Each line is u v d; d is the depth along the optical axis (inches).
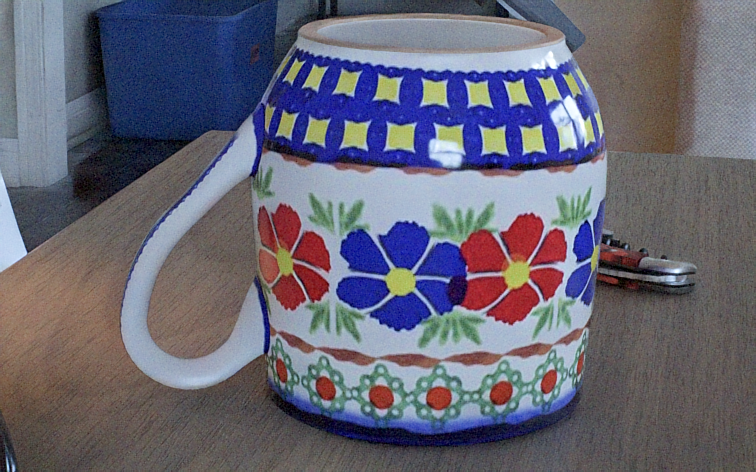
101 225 23.65
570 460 15.58
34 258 21.94
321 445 15.86
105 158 165.26
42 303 20.04
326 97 15.38
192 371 16.71
